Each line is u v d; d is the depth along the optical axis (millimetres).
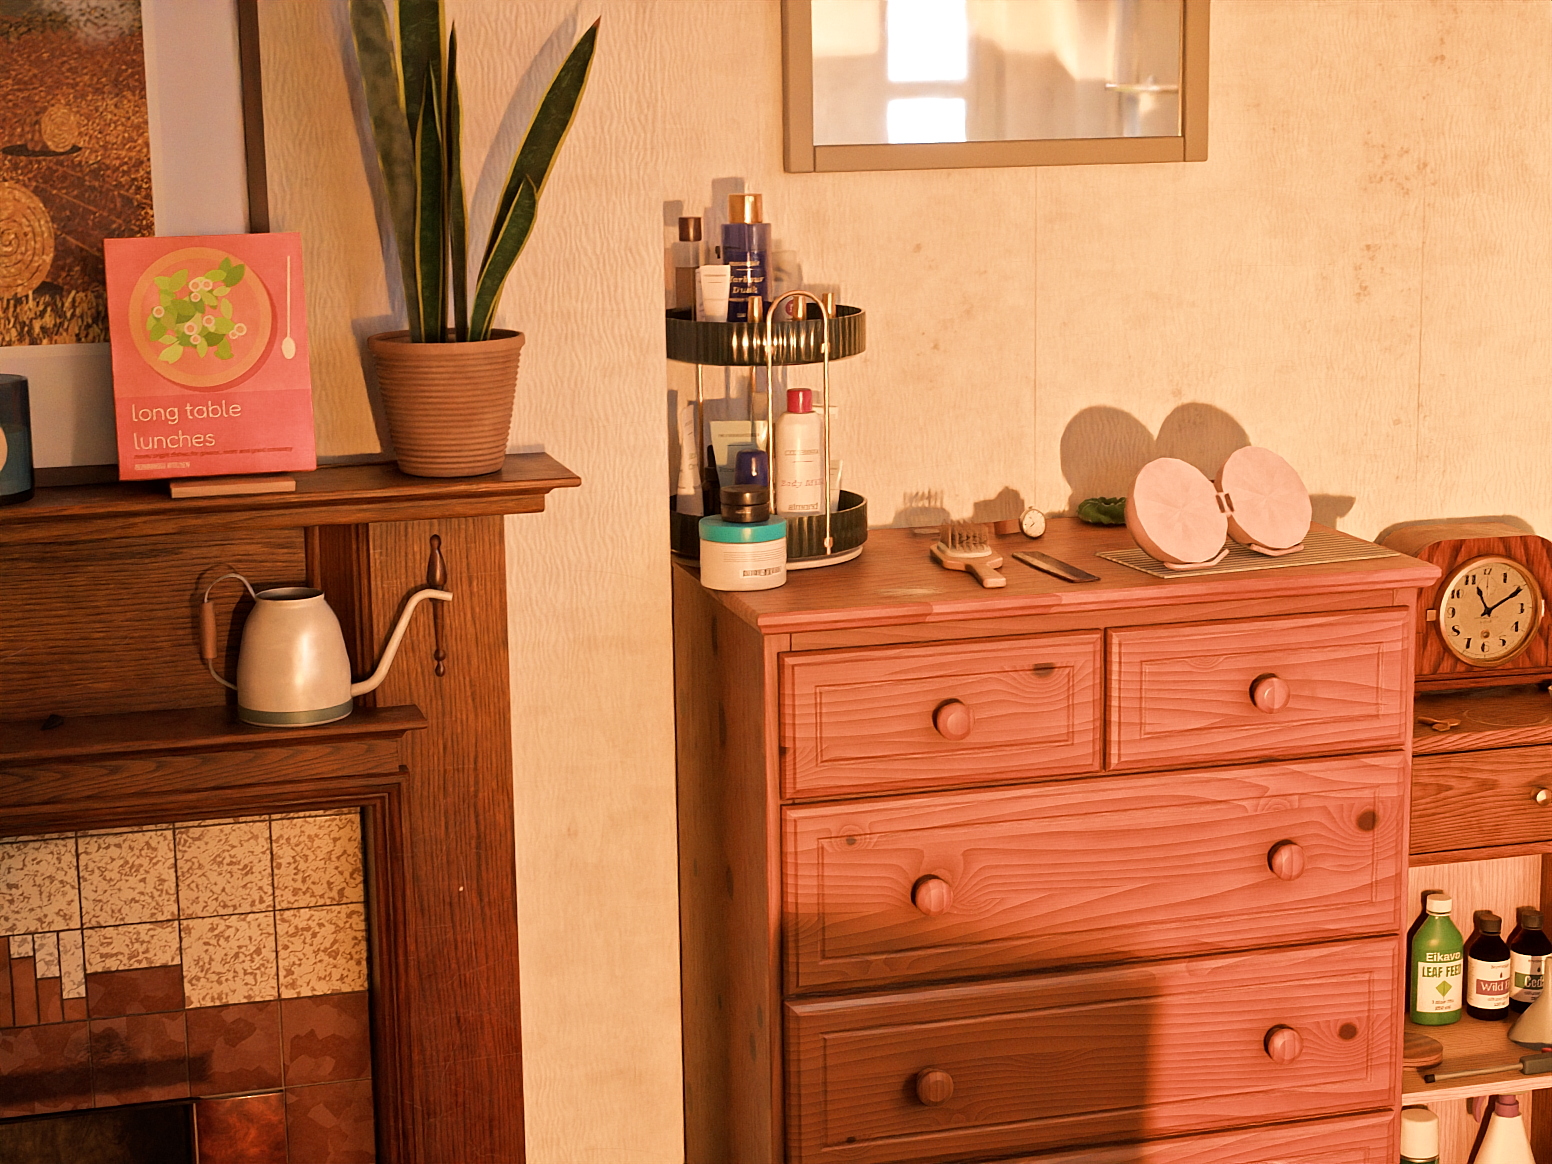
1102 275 3460
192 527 2827
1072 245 3442
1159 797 3101
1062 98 3387
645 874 3190
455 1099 3098
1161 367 3504
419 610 2986
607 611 3121
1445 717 3440
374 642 2980
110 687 2978
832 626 2957
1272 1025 3192
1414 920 3716
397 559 2970
